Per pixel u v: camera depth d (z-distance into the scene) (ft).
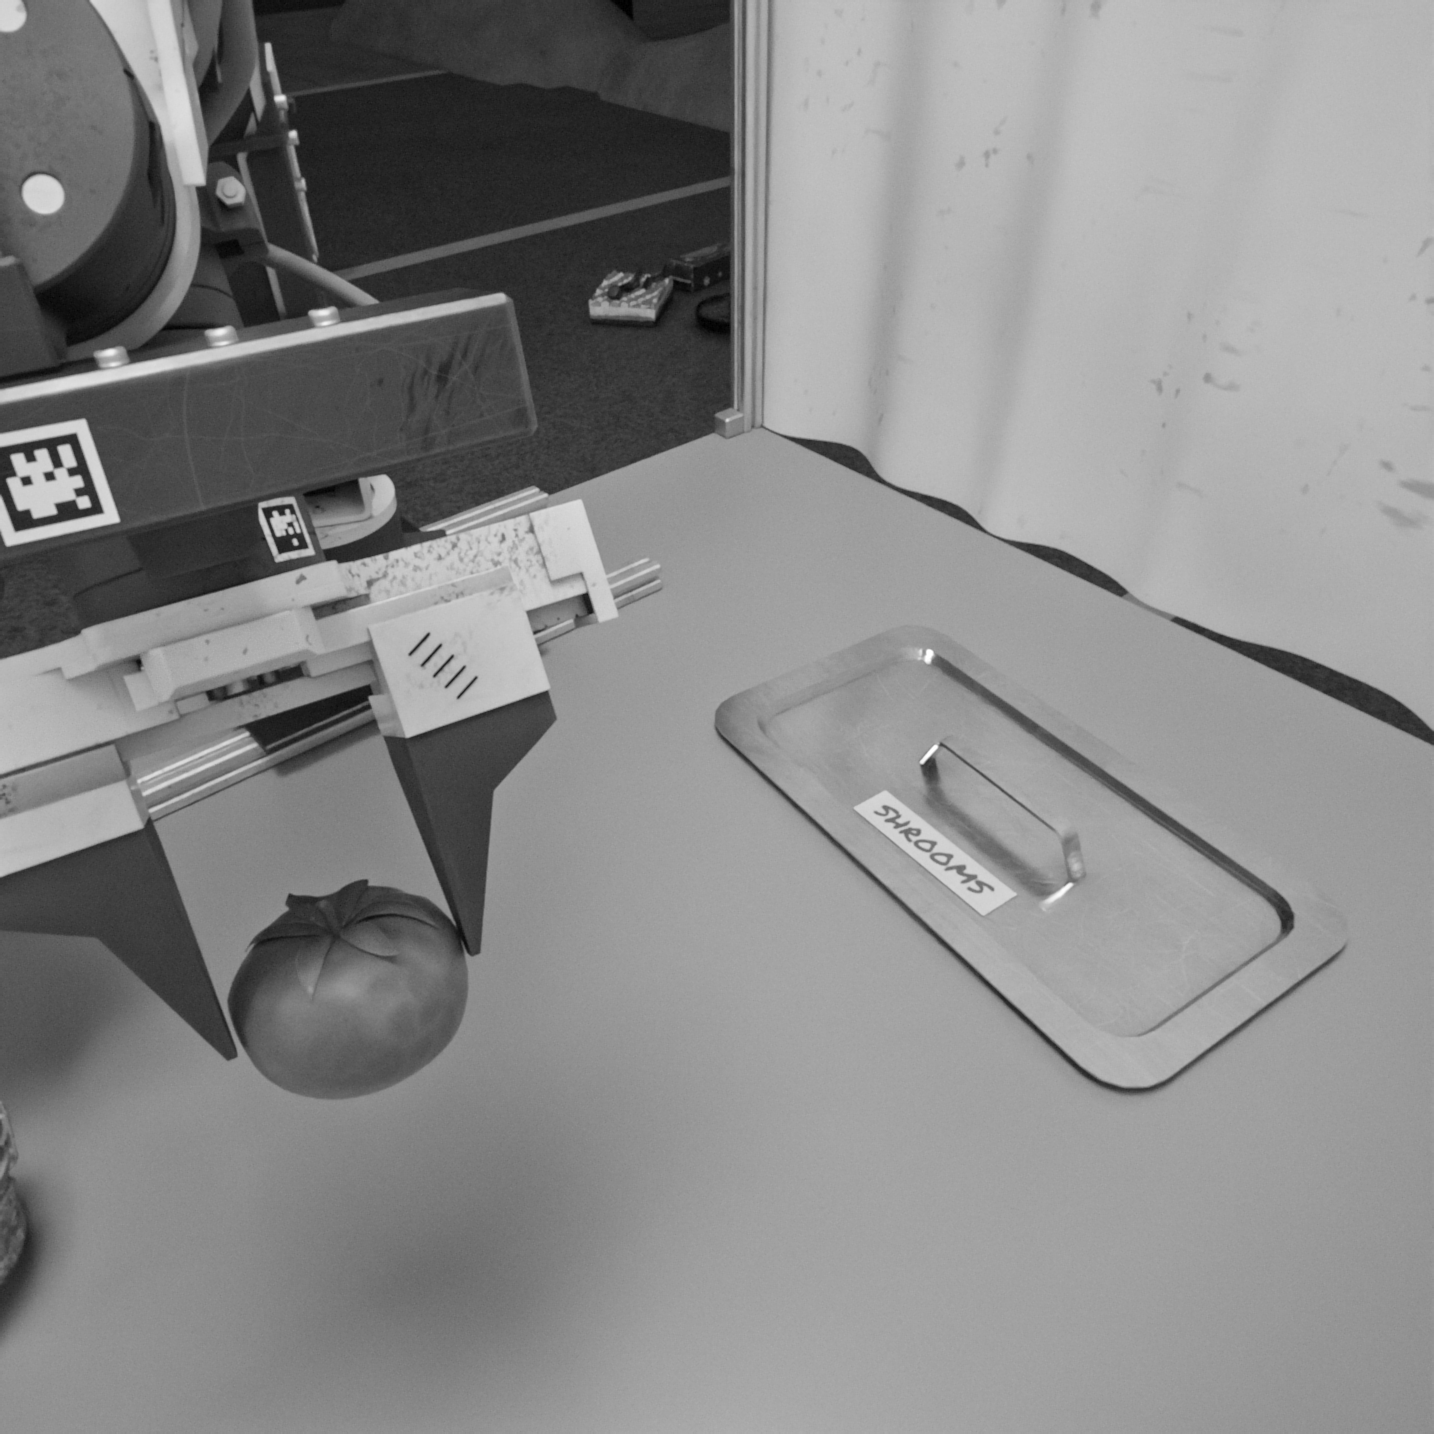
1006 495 2.789
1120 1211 1.505
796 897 1.936
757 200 2.965
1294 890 1.904
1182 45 2.115
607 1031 1.731
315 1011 0.884
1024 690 2.329
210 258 0.870
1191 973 1.796
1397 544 2.214
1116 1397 1.332
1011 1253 1.464
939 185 2.585
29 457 0.597
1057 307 2.486
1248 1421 1.311
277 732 2.151
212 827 2.079
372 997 0.894
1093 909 1.900
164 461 0.628
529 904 1.929
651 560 2.785
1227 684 2.382
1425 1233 1.479
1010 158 2.465
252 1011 0.904
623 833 2.058
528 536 0.984
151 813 2.080
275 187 1.706
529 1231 1.492
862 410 3.162
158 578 0.776
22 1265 1.463
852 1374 1.354
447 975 0.943
